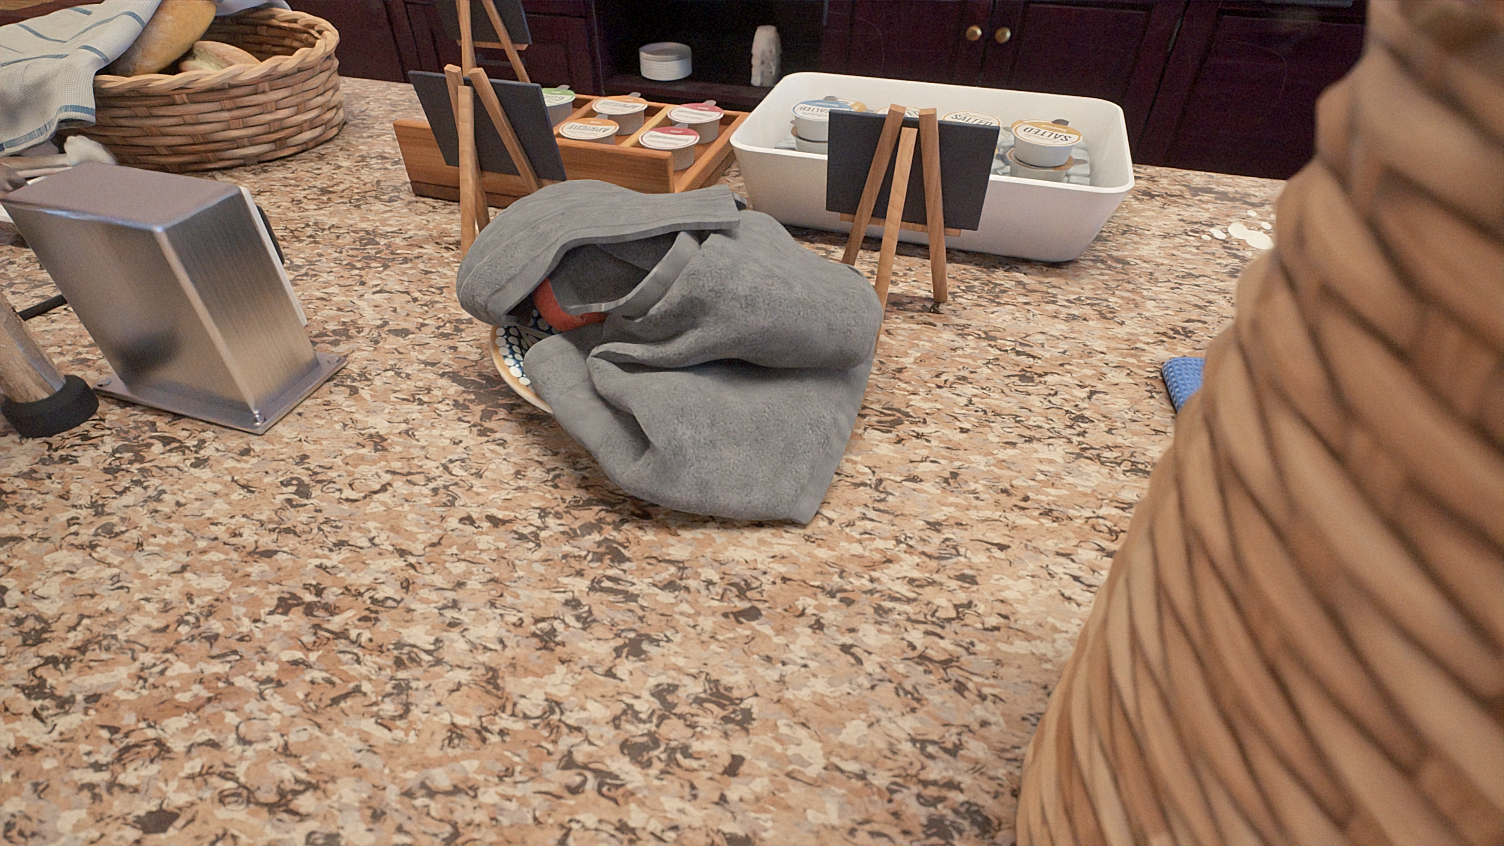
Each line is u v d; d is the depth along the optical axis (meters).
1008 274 0.533
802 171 0.541
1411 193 0.093
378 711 0.286
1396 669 0.094
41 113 0.616
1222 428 0.133
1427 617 0.090
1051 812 0.211
